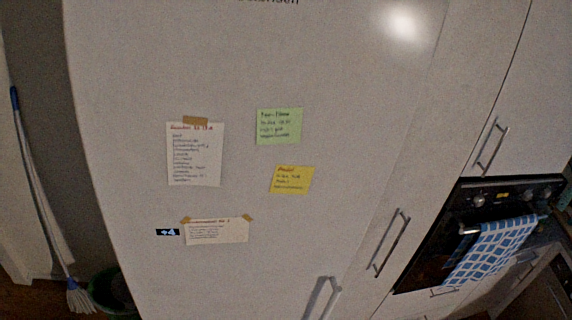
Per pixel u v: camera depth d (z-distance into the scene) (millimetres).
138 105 512
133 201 637
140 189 621
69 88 1117
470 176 935
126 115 518
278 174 655
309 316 1087
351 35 499
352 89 563
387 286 1247
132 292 842
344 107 584
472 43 632
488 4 573
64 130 1222
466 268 1098
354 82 555
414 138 779
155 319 955
